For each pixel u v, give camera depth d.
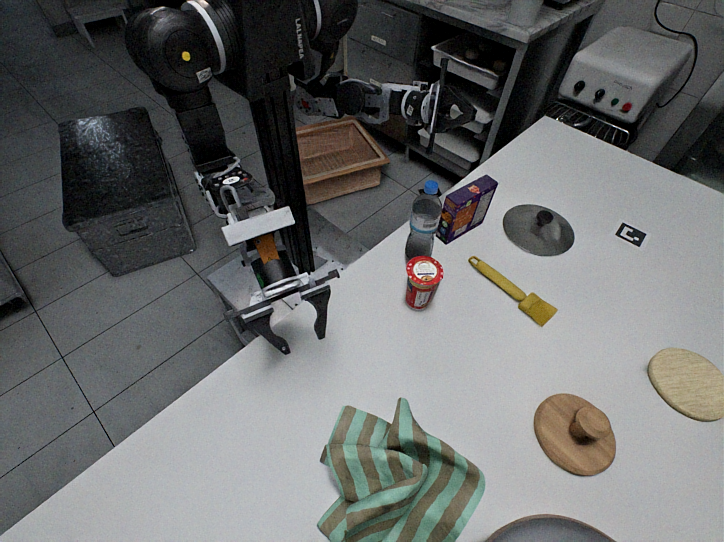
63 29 3.209
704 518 0.558
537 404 0.654
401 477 0.510
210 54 0.538
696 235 0.928
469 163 1.999
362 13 1.853
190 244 1.780
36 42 3.145
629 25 1.740
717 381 0.676
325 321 0.544
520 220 0.910
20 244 1.802
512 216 0.926
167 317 1.589
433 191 0.692
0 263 1.513
